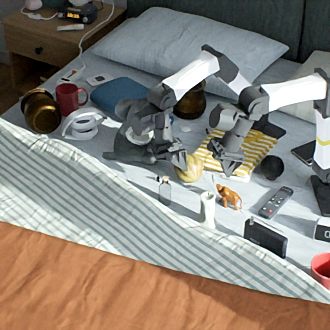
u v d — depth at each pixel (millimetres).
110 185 2433
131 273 2171
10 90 4084
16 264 2192
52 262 2201
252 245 2250
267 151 2698
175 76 2466
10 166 2558
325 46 3183
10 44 3615
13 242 2262
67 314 2051
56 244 2258
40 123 2758
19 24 3533
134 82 3004
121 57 3130
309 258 2335
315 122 2831
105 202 2405
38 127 2763
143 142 2604
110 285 2134
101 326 2020
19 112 2923
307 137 2815
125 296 2104
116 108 2653
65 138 2764
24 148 2625
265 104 2187
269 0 3197
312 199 2549
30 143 2646
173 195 2553
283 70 3179
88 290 2118
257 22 3281
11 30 3563
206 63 2480
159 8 3393
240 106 2223
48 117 2758
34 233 2292
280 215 2485
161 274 2169
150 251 2257
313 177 2614
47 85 3073
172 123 2852
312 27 3170
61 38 3434
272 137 2749
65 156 2555
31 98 2793
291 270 2143
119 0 3682
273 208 2483
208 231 2327
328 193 2506
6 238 2274
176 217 2364
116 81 2999
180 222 2348
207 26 3183
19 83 3805
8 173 2530
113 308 2069
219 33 3142
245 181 2598
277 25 3242
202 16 3311
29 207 2405
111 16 3601
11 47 3622
